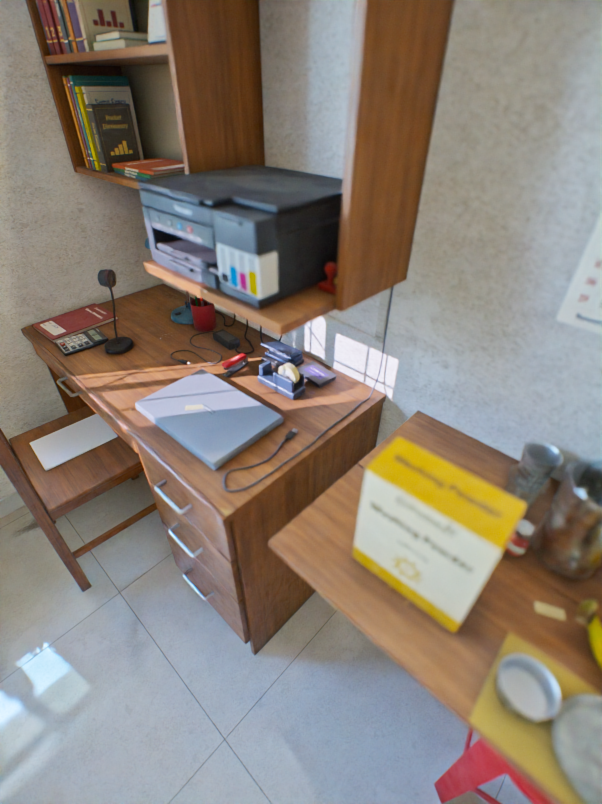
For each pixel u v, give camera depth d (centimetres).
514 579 71.1
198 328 140.8
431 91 70.4
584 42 56.9
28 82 117.8
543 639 63.3
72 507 125.3
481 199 75.2
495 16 62.2
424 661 60.9
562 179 65.6
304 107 91.9
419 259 89.1
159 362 125.7
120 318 149.1
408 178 76.6
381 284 86.1
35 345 136.2
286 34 87.0
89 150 124.2
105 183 144.3
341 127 87.9
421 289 92.0
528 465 82.6
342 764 107.9
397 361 106.0
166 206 81.1
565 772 49.5
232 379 118.8
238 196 73.7
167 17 76.8
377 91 61.0
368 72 58.1
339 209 79.3
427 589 63.4
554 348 77.9
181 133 88.8
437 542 56.7
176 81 82.8
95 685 121.8
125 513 171.1
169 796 102.7
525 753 52.2
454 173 76.4
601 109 58.8
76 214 141.8
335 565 73.1
